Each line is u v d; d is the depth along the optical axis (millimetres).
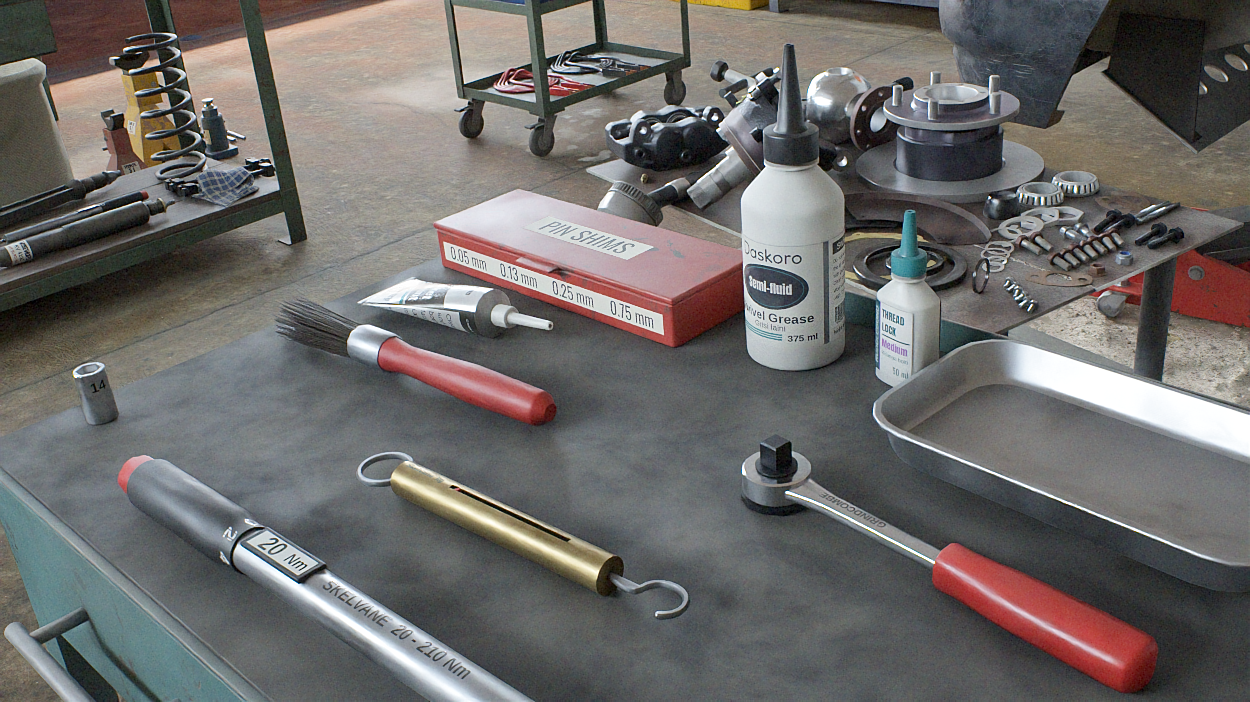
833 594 654
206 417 880
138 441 857
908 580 659
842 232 841
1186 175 3480
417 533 733
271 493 785
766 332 862
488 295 942
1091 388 764
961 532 692
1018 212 1886
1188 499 674
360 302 1015
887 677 596
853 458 766
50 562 827
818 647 619
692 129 2159
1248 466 697
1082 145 3763
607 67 4417
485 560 704
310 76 5282
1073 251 1736
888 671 600
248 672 637
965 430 754
